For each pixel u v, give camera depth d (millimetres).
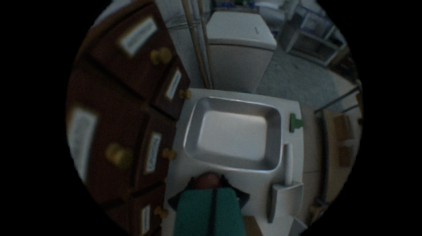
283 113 287
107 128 61
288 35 1406
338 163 610
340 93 1164
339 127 714
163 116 177
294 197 166
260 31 578
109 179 55
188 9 232
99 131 53
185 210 94
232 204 105
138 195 93
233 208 97
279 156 196
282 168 225
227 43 595
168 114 177
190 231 61
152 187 132
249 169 193
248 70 807
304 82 1331
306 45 1623
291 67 1479
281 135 212
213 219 76
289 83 1345
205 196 126
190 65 707
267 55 608
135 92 99
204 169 250
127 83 81
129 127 90
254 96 320
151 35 93
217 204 107
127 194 80
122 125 80
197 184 196
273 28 1357
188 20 271
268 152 238
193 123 260
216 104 289
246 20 683
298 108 287
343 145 673
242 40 548
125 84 81
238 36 551
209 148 270
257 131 274
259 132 272
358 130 792
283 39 1637
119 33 52
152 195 120
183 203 108
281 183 197
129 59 75
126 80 79
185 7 221
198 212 92
